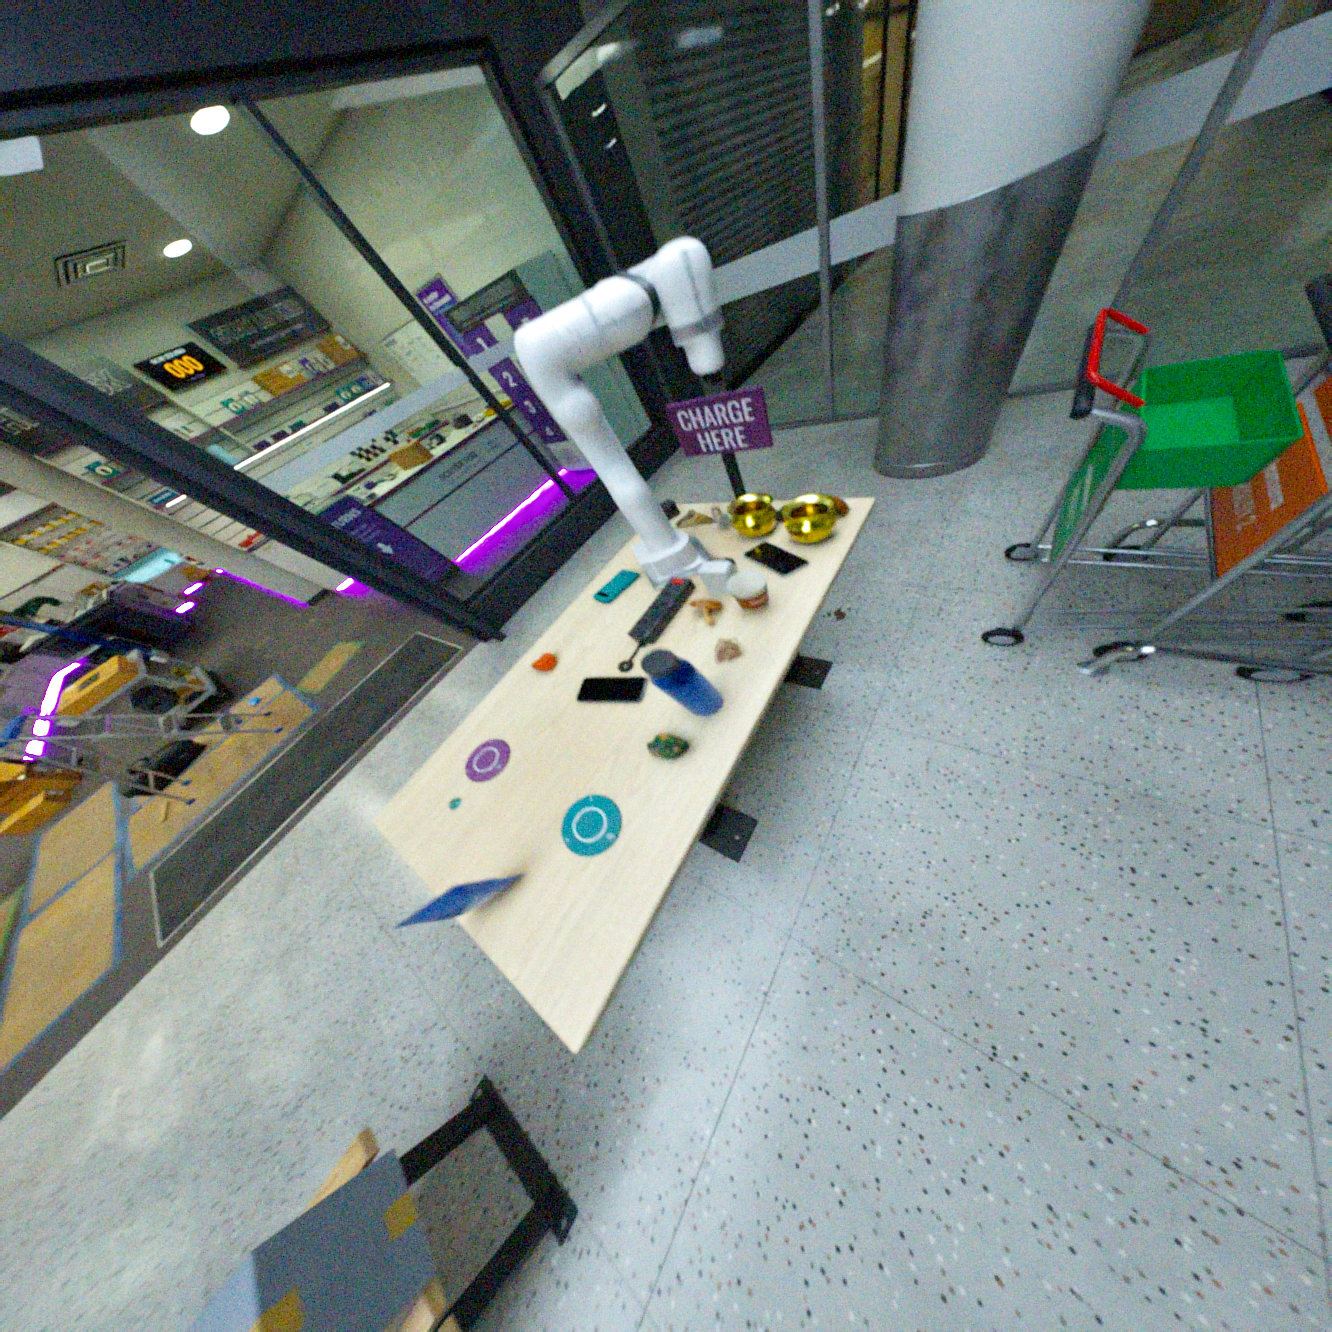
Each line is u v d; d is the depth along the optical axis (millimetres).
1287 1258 614
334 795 2138
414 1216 691
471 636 2556
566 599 2613
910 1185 769
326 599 4359
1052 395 2221
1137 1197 685
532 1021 1159
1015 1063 819
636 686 721
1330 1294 589
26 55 1002
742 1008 1019
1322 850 859
